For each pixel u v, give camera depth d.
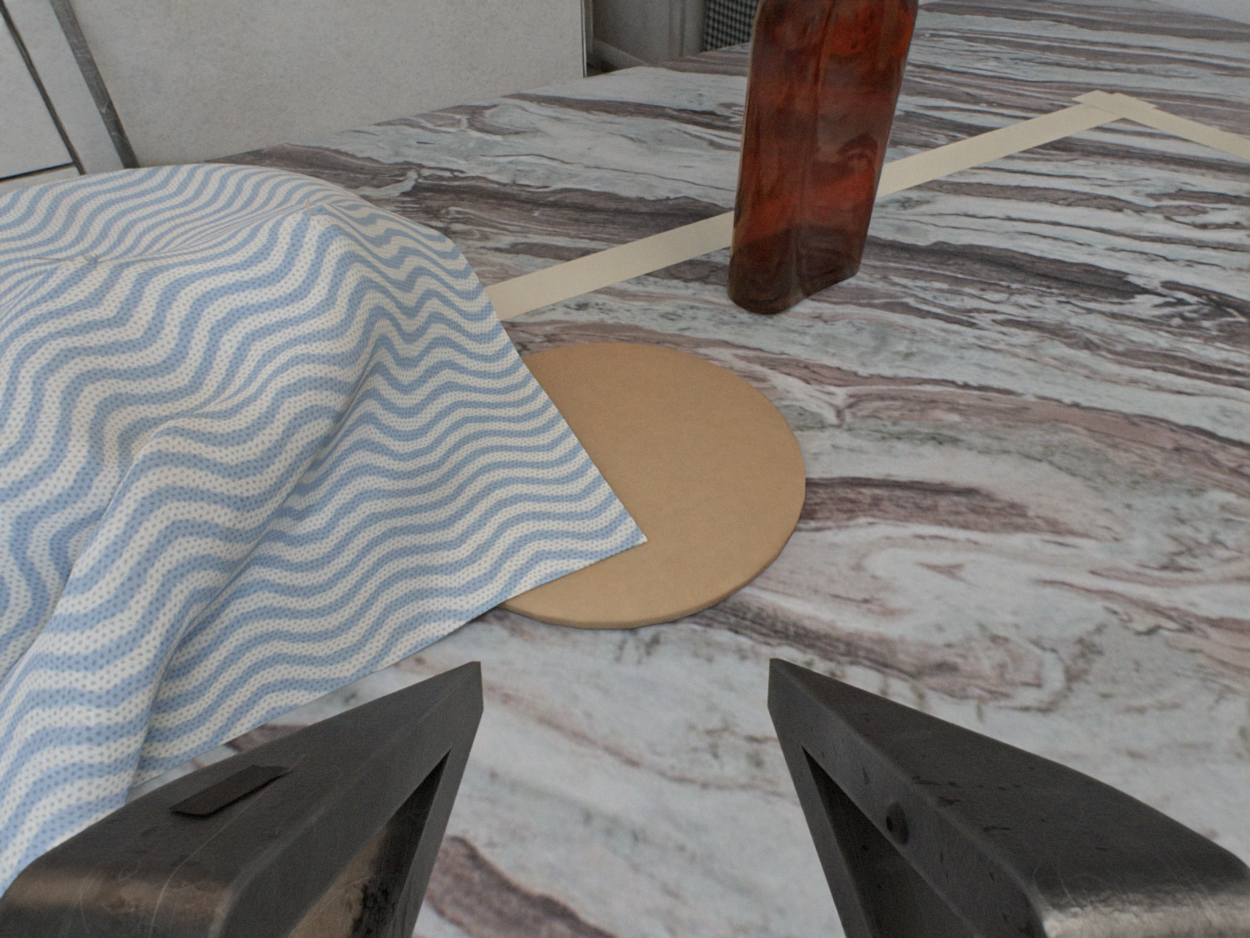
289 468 0.283
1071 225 0.537
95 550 0.237
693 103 0.708
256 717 0.282
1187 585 0.320
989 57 0.786
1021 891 0.065
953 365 0.426
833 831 0.110
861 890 0.103
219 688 0.290
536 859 0.247
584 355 0.419
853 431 0.389
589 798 0.261
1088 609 0.312
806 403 0.405
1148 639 0.302
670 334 0.451
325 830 0.081
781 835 0.252
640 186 0.589
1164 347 0.435
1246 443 0.379
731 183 0.590
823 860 0.115
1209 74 0.743
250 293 0.311
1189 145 0.628
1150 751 0.270
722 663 0.297
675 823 0.255
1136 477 0.364
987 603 0.315
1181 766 0.266
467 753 0.132
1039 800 0.079
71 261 0.301
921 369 0.424
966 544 0.337
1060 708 0.282
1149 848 0.069
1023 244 0.519
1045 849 0.069
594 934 0.232
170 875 0.067
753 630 0.307
